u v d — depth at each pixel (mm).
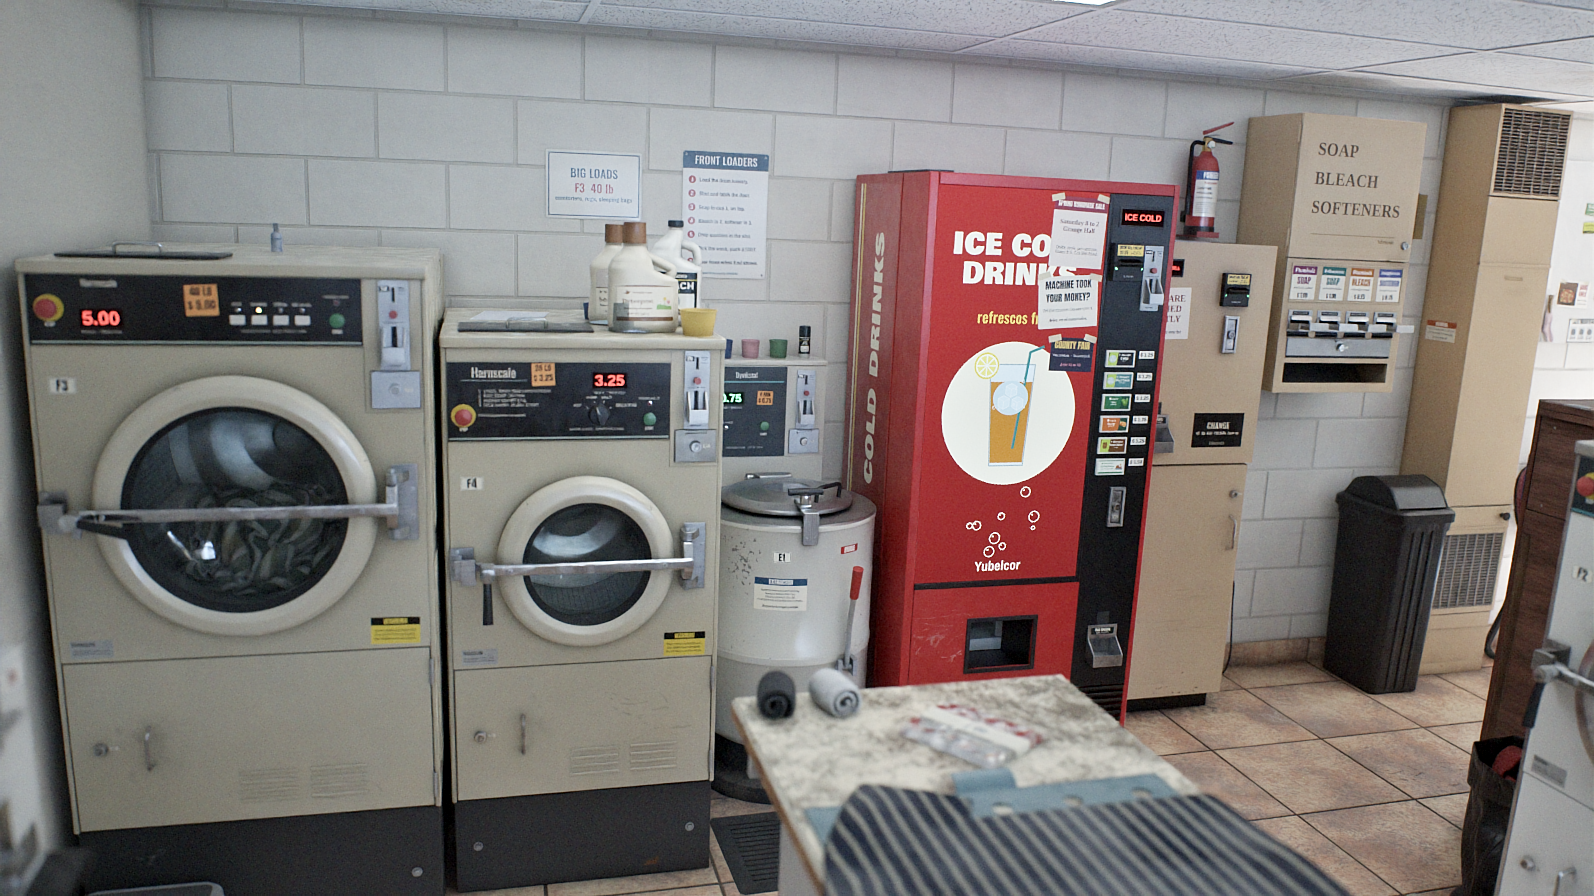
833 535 3334
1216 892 1513
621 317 2841
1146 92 4093
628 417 2799
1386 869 3234
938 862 1562
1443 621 4638
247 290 2374
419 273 2452
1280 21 2989
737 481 3815
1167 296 3496
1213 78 4148
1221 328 3934
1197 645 4187
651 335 2827
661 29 3620
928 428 3386
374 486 2491
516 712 2882
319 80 3403
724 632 3409
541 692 2888
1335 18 2888
